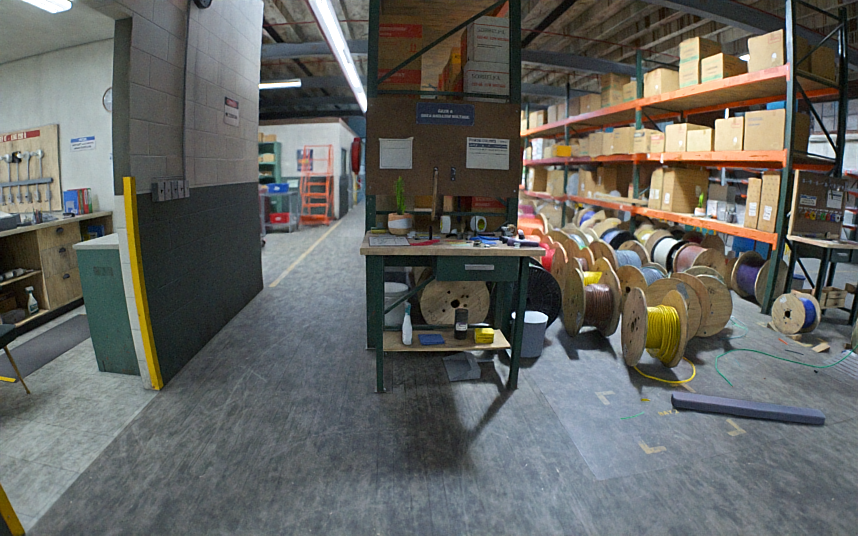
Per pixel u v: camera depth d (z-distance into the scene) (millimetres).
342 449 1820
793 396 1997
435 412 2166
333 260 5932
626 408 2113
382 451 1820
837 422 1655
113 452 1561
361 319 3582
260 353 2812
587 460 1702
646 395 2233
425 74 5440
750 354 2663
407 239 2418
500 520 1382
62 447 1509
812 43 4917
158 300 2218
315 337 3152
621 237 5689
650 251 5584
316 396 2289
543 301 3167
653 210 5800
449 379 2538
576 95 12856
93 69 3609
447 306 3177
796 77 2978
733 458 1558
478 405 2235
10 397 1803
